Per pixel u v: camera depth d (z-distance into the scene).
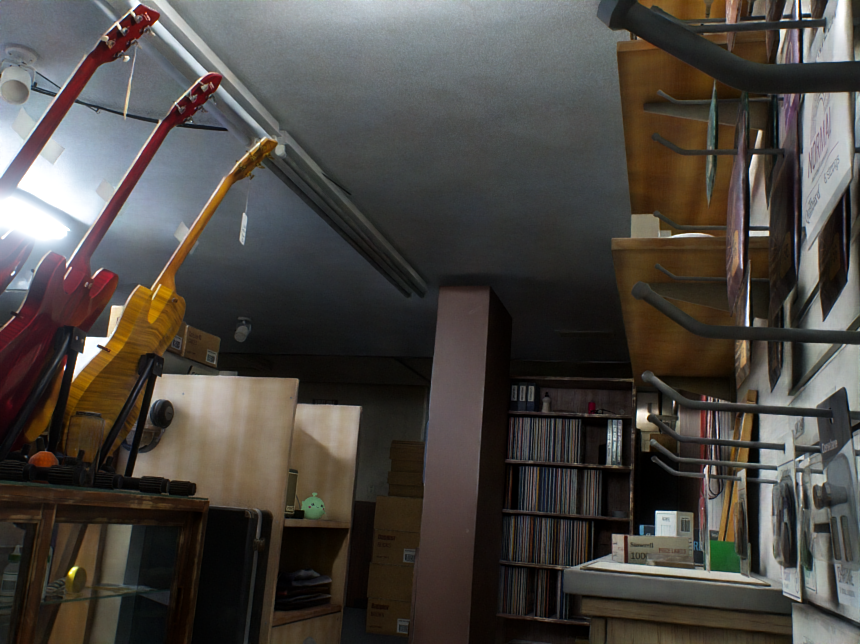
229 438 2.537
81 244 2.009
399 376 8.698
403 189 3.261
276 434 2.501
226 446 2.533
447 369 4.214
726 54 0.134
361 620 7.782
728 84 0.135
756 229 0.816
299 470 3.065
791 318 0.994
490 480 4.324
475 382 4.160
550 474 5.972
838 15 0.442
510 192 3.210
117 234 4.098
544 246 3.794
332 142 2.895
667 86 1.297
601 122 2.608
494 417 4.406
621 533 6.086
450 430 4.135
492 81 2.416
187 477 2.542
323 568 2.955
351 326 5.715
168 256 4.402
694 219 1.827
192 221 3.823
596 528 6.139
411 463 7.673
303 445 3.084
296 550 2.996
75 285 1.979
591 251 3.813
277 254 4.221
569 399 6.412
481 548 4.128
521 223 3.529
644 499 8.586
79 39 2.362
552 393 6.456
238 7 2.152
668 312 0.300
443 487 4.077
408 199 3.359
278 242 4.030
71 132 2.976
